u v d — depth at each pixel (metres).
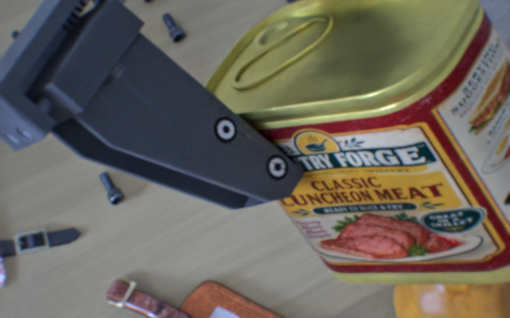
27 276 0.810
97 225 0.829
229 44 0.901
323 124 0.406
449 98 0.386
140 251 0.822
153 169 0.426
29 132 0.388
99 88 0.397
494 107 0.398
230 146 0.416
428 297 0.749
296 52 0.434
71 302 0.803
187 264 0.819
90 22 0.396
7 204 0.834
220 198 0.437
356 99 0.387
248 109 0.427
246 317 0.797
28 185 0.842
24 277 0.810
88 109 0.394
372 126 0.395
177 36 0.892
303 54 0.434
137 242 0.825
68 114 0.394
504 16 1.844
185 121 0.410
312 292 0.812
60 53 0.401
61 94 0.385
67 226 0.828
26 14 0.907
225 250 0.824
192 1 0.918
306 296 0.811
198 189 0.433
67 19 0.416
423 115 0.386
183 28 0.906
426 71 0.378
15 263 0.814
